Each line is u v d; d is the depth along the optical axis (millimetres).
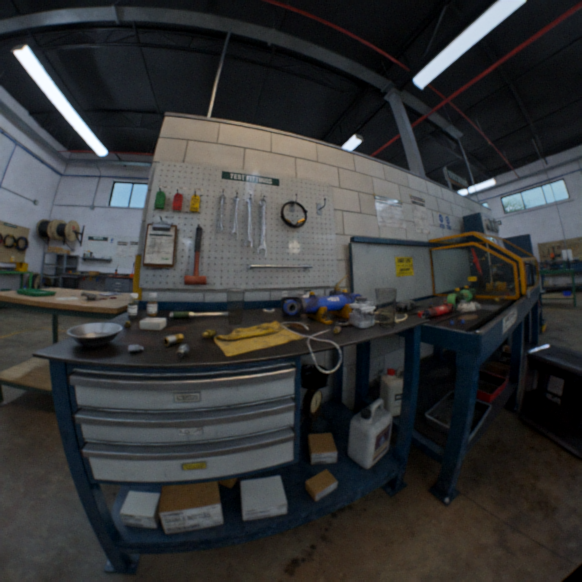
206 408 374
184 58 2262
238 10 1668
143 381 322
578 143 2281
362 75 2173
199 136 1150
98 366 317
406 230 1630
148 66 2281
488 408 596
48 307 820
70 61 1756
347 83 2766
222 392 393
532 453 343
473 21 1017
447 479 399
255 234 1131
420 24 1559
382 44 2010
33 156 2780
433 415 713
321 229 1288
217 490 388
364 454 548
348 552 267
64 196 3793
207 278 998
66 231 3329
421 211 1776
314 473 539
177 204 976
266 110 3502
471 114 2871
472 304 816
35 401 710
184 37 1924
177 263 961
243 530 305
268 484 458
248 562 250
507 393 662
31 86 1822
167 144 1071
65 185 3834
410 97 2402
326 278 1232
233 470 349
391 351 1342
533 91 1807
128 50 1931
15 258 2543
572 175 2650
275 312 949
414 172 2014
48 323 2155
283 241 1181
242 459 364
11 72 1404
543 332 1433
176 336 478
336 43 2107
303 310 753
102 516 198
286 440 383
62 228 3340
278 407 399
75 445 243
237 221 1110
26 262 2860
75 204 3884
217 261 1032
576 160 2475
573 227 2728
